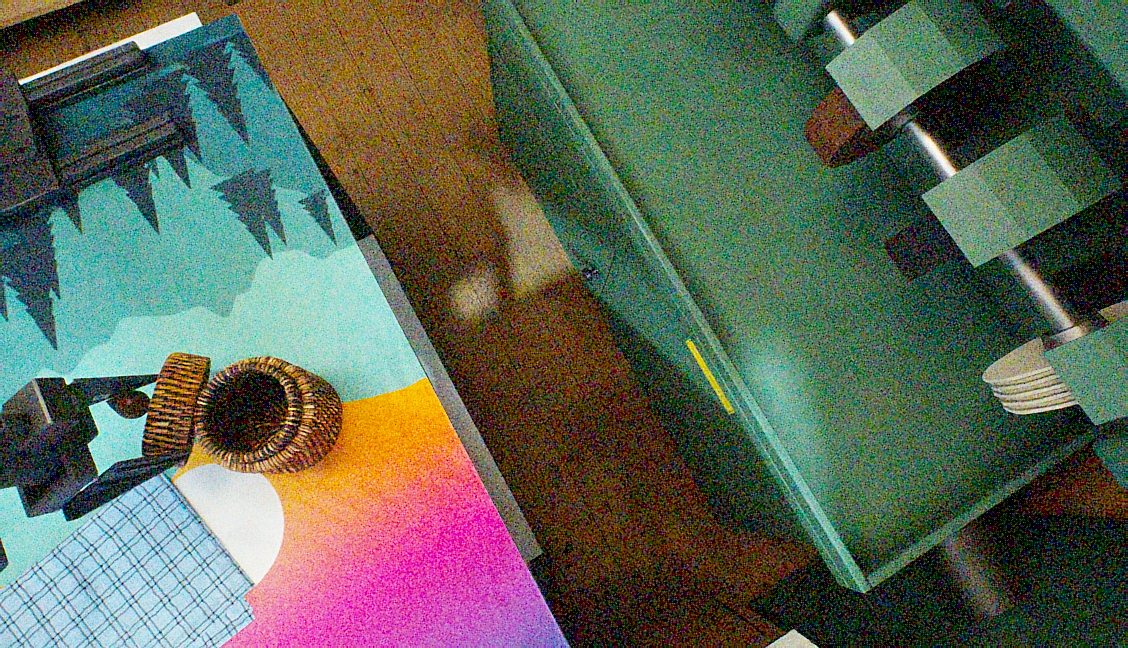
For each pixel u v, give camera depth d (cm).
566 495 154.3
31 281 72.0
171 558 64.2
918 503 79.0
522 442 157.4
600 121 92.3
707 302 85.1
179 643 62.0
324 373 70.9
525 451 156.8
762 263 87.2
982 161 52.5
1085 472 105.2
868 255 88.5
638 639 126.2
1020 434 82.3
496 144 181.1
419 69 186.9
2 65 179.4
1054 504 115.1
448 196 175.6
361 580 65.0
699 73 95.7
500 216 174.7
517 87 131.3
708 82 95.3
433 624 64.2
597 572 149.7
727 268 86.7
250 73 81.4
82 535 63.9
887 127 64.5
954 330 86.0
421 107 183.3
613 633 146.0
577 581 148.9
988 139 76.9
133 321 71.3
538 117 126.5
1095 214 69.2
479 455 133.1
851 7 68.4
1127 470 56.5
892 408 82.4
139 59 78.1
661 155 91.2
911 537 76.8
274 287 73.4
